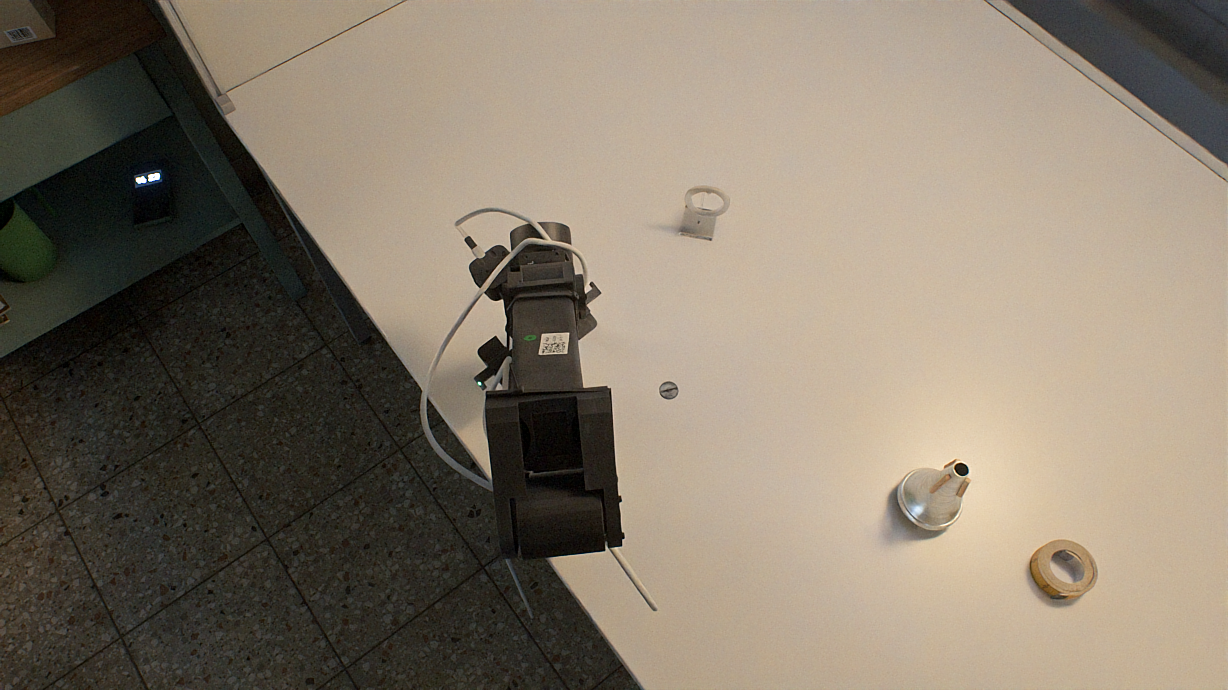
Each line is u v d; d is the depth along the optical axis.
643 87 1.276
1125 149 1.221
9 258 1.545
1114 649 0.926
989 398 1.054
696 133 1.237
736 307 1.112
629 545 0.977
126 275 1.624
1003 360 1.077
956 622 0.939
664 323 1.102
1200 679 0.912
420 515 1.745
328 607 1.666
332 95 1.272
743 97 1.266
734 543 0.978
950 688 0.909
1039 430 1.036
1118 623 0.937
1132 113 1.250
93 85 1.282
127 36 1.264
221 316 1.948
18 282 1.619
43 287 1.614
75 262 1.637
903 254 1.146
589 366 1.076
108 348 1.914
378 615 1.659
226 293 1.974
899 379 1.066
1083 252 1.146
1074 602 0.947
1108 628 0.935
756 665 0.920
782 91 1.271
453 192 1.194
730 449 1.027
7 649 1.634
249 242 2.036
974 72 1.286
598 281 1.130
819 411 1.048
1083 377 1.066
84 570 1.699
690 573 0.963
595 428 0.603
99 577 1.693
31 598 1.676
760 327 1.099
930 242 1.154
